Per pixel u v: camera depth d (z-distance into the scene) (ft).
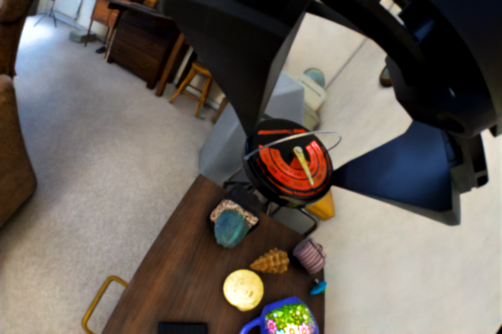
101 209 2.225
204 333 0.622
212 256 1.035
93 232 1.916
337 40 4.568
